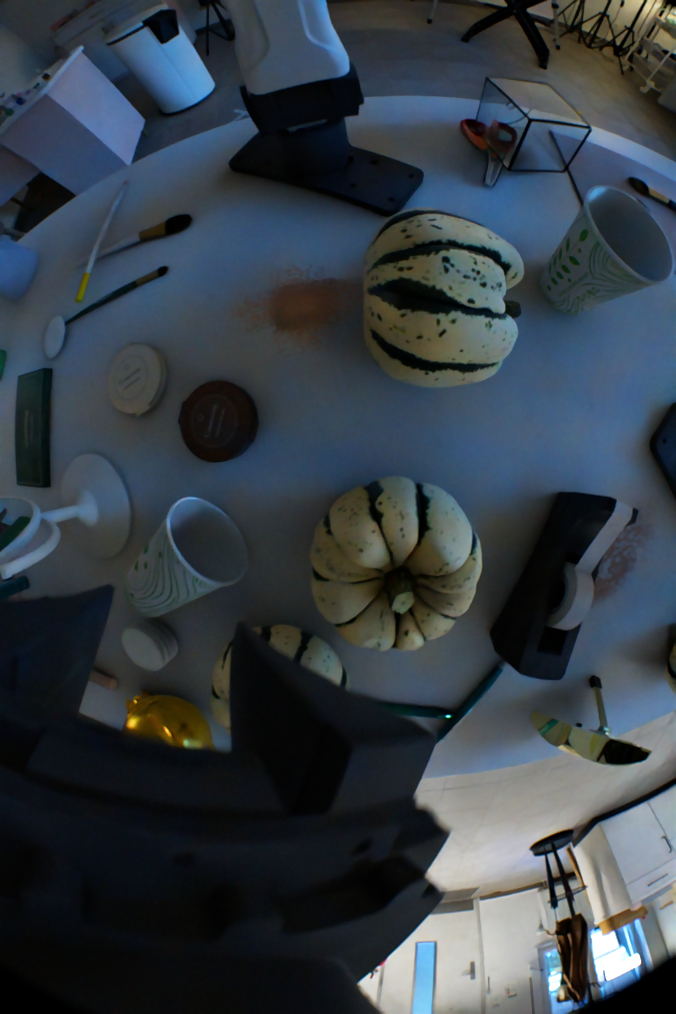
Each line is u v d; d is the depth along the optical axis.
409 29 0.635
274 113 0.128
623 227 0.131
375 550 0.175
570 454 0.236
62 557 0.333
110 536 0.301
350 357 0.256
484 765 0.281
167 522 0.221
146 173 0.260
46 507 0.329
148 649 0.285
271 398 0.269
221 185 0.251
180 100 0.838
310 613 0.286
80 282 0.288
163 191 0.260
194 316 0.271
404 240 0.135
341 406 0.261
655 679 0.235
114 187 0.268
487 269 0.131
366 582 0.197
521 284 0.224
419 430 0.254
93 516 0.293
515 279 0.147
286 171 0.228
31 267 0.301
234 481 0.282
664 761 0.908
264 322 0.262
